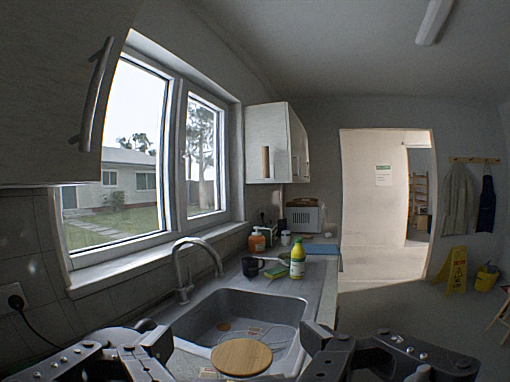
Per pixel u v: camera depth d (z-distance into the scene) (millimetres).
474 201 1612
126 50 586
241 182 1393
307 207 1743
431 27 631
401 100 1902
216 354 265
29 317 225
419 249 2929
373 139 3267
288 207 1800
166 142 888
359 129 2156
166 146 889
